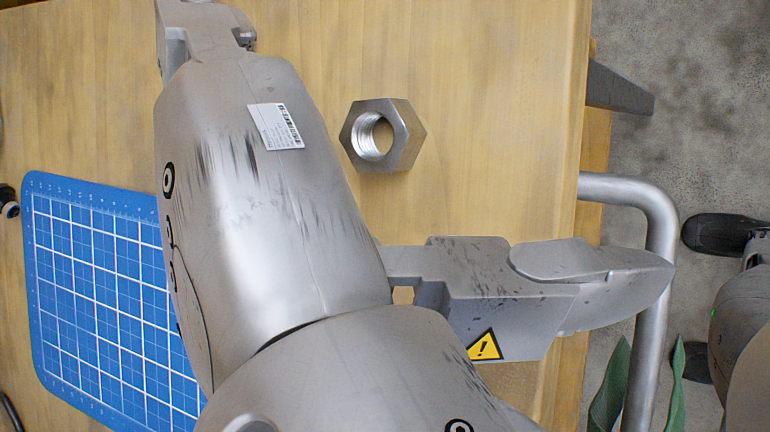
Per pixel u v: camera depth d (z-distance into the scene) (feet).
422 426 0.272
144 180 1.099
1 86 1.342
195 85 0.419
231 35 0.514
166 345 1.121
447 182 0.777
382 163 0.763
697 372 3.182
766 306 1.405
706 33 3.019
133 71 1.075
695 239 3.126
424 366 0.303
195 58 0.468
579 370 2.796
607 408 1.051
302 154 0.396
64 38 1.179
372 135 0.820
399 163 0.759
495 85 0.725
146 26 1.040
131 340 1.180
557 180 0.703
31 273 1.362
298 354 0.302
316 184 0.387
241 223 0.356
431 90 0.771
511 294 0.443
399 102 0.762
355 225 0.392
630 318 3.434
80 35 1.148
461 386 0.303
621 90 1.963
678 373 1.145
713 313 1.600
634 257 0.517
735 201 3.061
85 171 1.197
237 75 0.438
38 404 1.461
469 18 0.730
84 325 1.267
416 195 0.804
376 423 0.271
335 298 0.351
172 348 1.113
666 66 3.147
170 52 0.523
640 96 2.517
